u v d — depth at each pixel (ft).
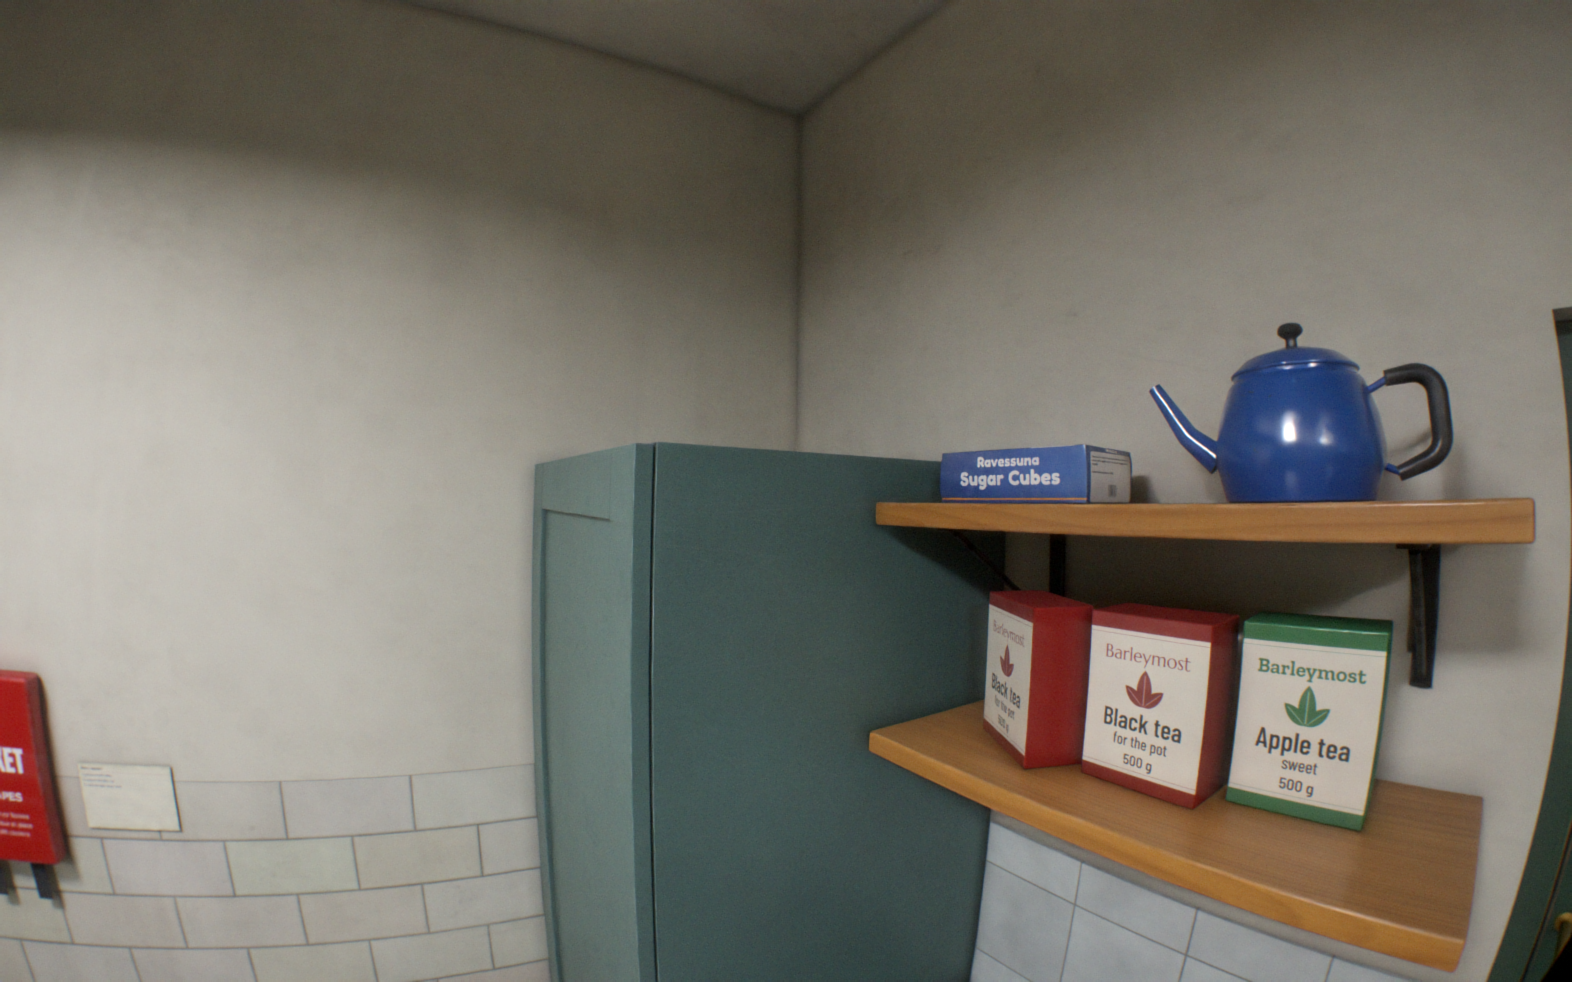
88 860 1.742
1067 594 2.275
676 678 1.750
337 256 2.653
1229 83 1.716
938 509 1.868
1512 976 0.782
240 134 2.374
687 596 1.786
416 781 2.687
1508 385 1.049
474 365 3.002
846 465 2.120
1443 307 1.199
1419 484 1.259
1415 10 1.131
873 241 3.436
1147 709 1.463
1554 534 0.928
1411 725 1.191
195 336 2.285
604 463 1.995
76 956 1.573
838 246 3.726
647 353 3.508
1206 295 1.848
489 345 3.047
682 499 1.797
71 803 1.753
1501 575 1.042
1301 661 1.218
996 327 2.662
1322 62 1.425
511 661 3.003
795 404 4.021
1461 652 1.108
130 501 2.094
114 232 2.053
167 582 2.164
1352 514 0.912
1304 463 1.111
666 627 1.745
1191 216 1.885
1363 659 1.094
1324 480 1.089
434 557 2.846
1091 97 2.219
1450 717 1.102
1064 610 1.712
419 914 2.589
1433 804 1.019
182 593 2.198
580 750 2.257
